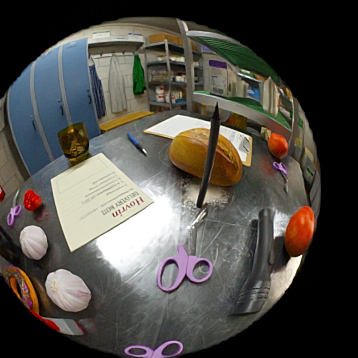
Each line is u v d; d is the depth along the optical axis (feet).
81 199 0.782
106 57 4.116
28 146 3.043
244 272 0.415
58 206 0.751
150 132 1.359
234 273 0.426
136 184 0.850
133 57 4.942
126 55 4.632
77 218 0.685
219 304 0.340
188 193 0.770
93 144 1.312
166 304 0.383
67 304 0.279
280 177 0.798
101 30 2.447
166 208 0.711
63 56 2.023
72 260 0.521
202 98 1.740
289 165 0.914
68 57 2.200
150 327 0.308
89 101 3.887
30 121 2.700
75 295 0.314
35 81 1.967
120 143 1.255
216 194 0.744
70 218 0.686
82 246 0.577
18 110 2.109
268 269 0.301
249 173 0.855
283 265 0.343
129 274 0.486
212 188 0.778
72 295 0.309
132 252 0.557
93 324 0.298
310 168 3.103
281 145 0.853
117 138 1.344
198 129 0.763
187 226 0.627
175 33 4.599
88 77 3.287
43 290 0.370
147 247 0.571
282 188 0.713
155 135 1.321
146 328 0.304
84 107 3.889
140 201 0.745
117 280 0.466
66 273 0.386
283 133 1.045
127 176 0.909
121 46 4.008
